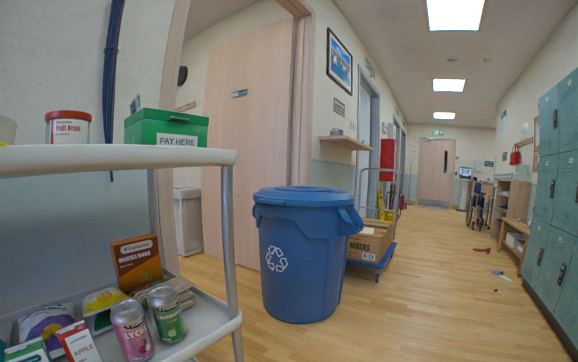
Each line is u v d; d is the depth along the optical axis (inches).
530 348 32.48
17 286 13.58
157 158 11.70
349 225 45.94
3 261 12.36
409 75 131.14
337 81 75.66
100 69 19.12
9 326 9.86
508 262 82.16
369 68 110.39
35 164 6.04
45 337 10.08
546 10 39.89
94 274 22.29
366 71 106.70
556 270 38.96
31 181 14.88
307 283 47.09
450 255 94.77
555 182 43.62
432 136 256.67
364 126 136.80
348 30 82.11
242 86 69.29
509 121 118.55
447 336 42.50
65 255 18.94
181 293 20.32
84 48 16.51
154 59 25.01
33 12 9.94
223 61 71.96
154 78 25.90
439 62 105.15
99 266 22.93
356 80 94.64
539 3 38.75
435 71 117.52
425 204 273.99
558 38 45.77
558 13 38.09
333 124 78.26
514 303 50.71
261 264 52.41
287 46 59.65
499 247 96.31
